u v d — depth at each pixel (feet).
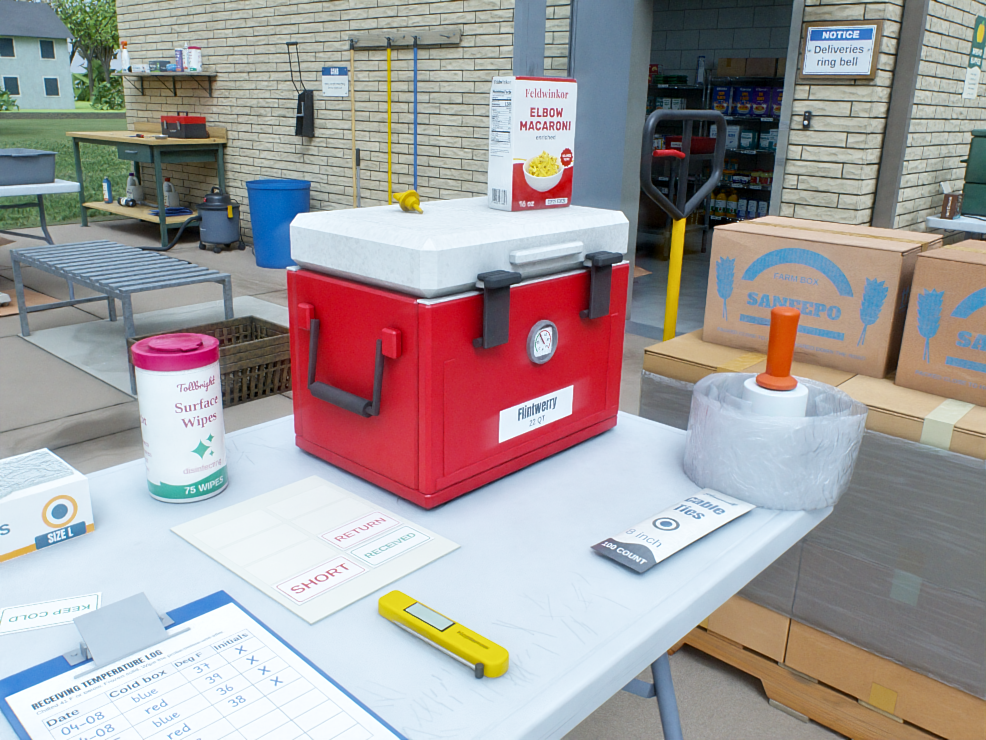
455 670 2.556
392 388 3.475
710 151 23.627
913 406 5.046
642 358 14.219
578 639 2.719
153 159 22.597
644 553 3.156
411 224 3.483
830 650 5.589
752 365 5.772
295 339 3.890
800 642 5.730
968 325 5.041
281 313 16.488
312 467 3.931
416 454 3.470
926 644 5.138
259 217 20.410
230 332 12.551
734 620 6.057
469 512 3.542
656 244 25.867
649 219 23.905
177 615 2.770
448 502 3.625
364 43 18.970
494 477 3.764
